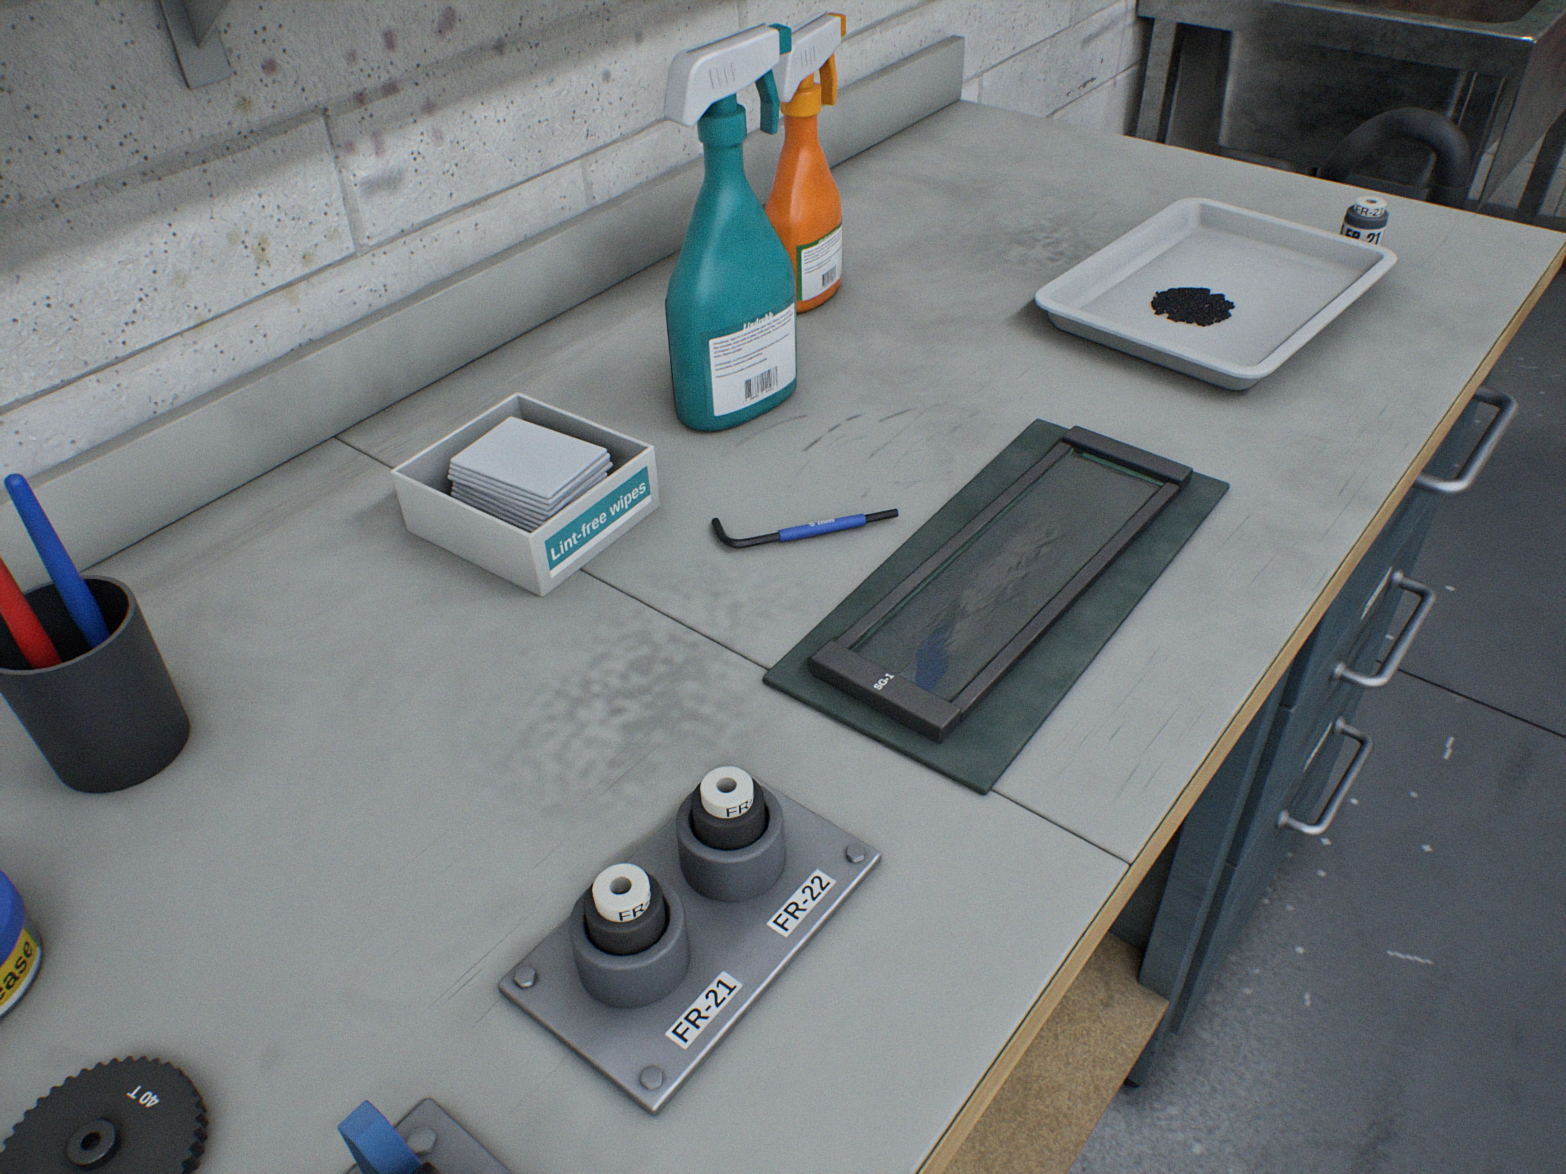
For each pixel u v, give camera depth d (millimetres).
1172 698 702
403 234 947
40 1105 522
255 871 629
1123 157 1309
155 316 816
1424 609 1219
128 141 759
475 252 1007
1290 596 765
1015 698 697
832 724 694
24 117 709
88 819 659
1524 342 2705
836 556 809
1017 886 607
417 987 575
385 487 886
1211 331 1012
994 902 601
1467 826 1711
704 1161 509
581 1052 540
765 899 597
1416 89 1644
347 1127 456
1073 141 1348
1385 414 917
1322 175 1300
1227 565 790
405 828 647
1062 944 582
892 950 582
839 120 1287
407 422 952
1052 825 635
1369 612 1217
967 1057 540
